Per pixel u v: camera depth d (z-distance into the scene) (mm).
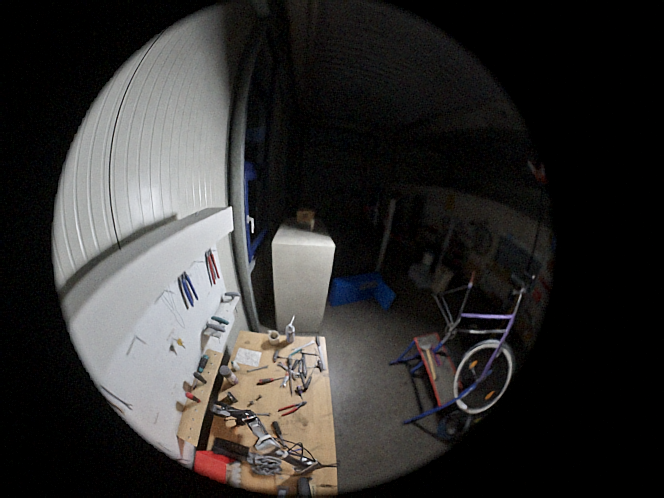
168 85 228
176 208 578
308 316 1844
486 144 2721
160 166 414
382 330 1971
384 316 2242
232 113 885
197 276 567
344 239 5584
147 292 206
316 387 697
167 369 259
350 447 461
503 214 1643
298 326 1926
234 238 1297
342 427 724
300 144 7781
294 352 946
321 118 7012
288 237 1623
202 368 434
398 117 5263
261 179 1710
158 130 324
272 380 714
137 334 196
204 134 660
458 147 4839
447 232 2949
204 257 629
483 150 3389
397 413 727
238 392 596
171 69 170
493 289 1826
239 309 1465
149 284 216
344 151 8022
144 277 203
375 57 1776
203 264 620
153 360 217
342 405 988
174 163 497
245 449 219
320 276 1605
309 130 7569
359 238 5786
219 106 694
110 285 106
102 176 135
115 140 135
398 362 1401
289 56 2046
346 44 1507
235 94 811
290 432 390
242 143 963
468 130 2220
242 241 1246
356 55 1941
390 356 1519
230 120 899
